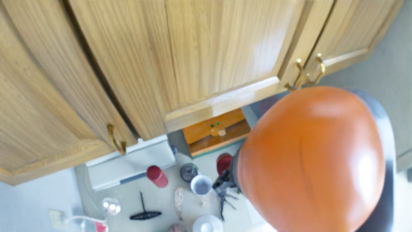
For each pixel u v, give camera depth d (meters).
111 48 0.232
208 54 0.315
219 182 0.373
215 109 0.468
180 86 0.354
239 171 0.205
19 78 0.192
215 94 0.428
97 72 0.270
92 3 0.174
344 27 0.394
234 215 0.829
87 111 0.303
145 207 0.836
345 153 0.100
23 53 0.177
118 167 0.849
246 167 0.162
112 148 0.433
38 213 0.481
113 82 0.279
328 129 0.108
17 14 0.133
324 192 0.099
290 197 0.113
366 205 0.096
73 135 0.338
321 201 0.100
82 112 0.299
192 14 0.242
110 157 0.859
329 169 0.100
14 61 0.174
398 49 0.519
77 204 0.783
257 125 0.167
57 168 0.404
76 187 0.844
